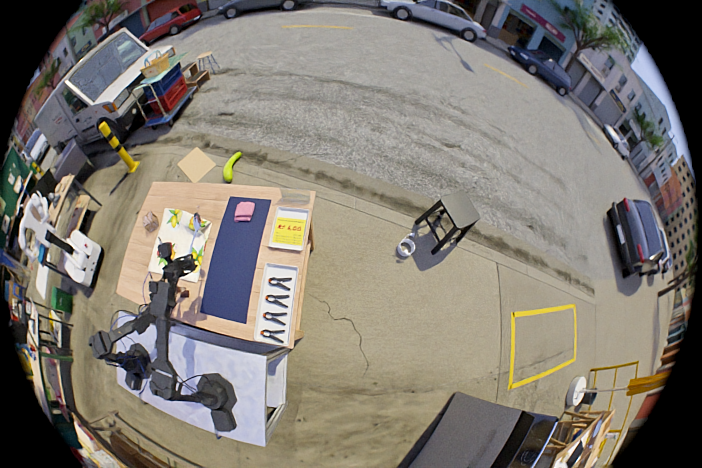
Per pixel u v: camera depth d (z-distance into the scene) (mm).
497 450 626
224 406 715
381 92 2911
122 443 584
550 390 1391
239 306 938
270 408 1310
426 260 1919
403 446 1239
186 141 2257
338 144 2362
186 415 651
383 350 1588
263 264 1034
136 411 968
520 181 2525
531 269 1988
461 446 893
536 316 1767
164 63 1704
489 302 1804
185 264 633
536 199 2441
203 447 1017
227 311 920
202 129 2353
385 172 2262
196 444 1013
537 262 2032
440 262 1923
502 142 2835
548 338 1663
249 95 2680
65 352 821
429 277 1859
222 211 1121
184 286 936
